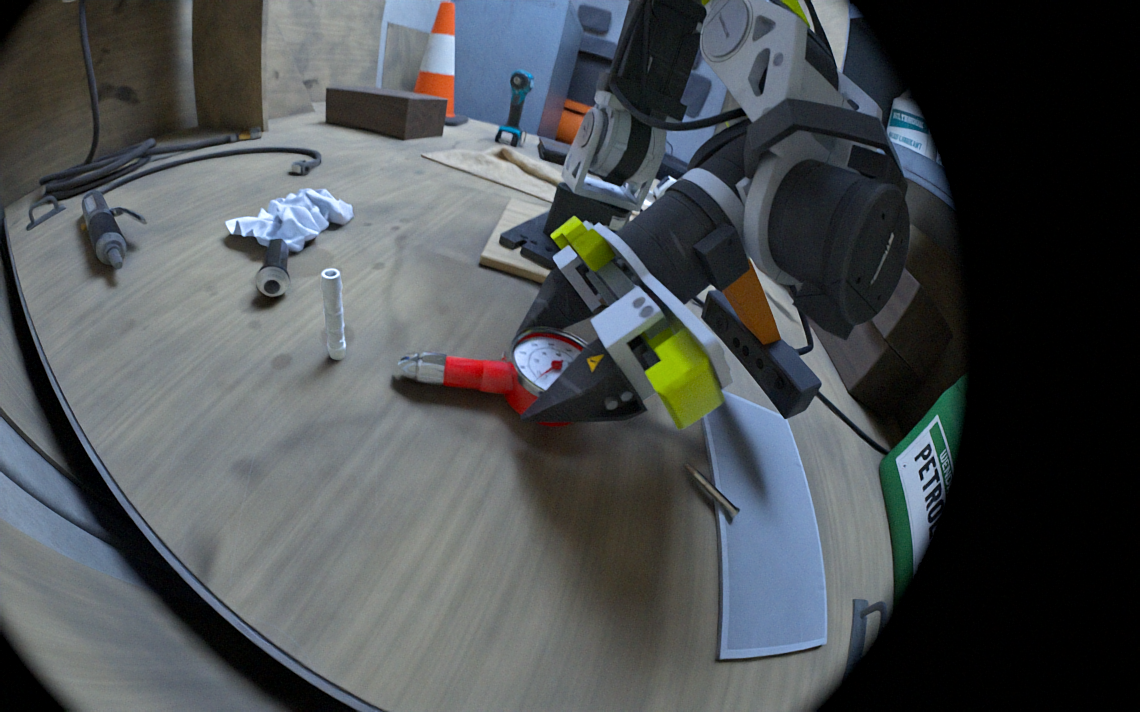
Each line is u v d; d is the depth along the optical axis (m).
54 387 0.145
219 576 0.110
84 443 0.129
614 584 0.131
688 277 0.137
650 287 0.135
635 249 0.146
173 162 0.468
